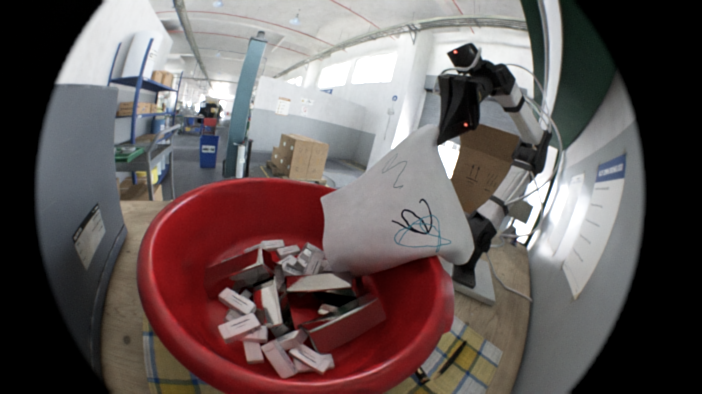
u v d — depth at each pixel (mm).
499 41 2721
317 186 400
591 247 109
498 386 101
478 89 224
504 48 2685
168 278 127
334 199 384
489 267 472
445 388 132
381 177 313
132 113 823
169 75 1510
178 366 91
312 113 6202
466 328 243
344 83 8476
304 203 403
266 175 3232
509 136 542
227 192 300
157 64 1419
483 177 707
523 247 703
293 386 62
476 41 3316
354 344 209
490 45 3005
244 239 350
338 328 190
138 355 62
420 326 131
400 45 4768
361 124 7570
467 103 243
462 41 3684
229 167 2655
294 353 158
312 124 6385
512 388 86
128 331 79
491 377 125
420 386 143
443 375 155
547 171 944
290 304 244
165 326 60
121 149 607
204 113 10424
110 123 126
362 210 298
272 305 201
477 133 677
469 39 3474
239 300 187
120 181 1136
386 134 5563
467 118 264
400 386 146
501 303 306
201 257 242
